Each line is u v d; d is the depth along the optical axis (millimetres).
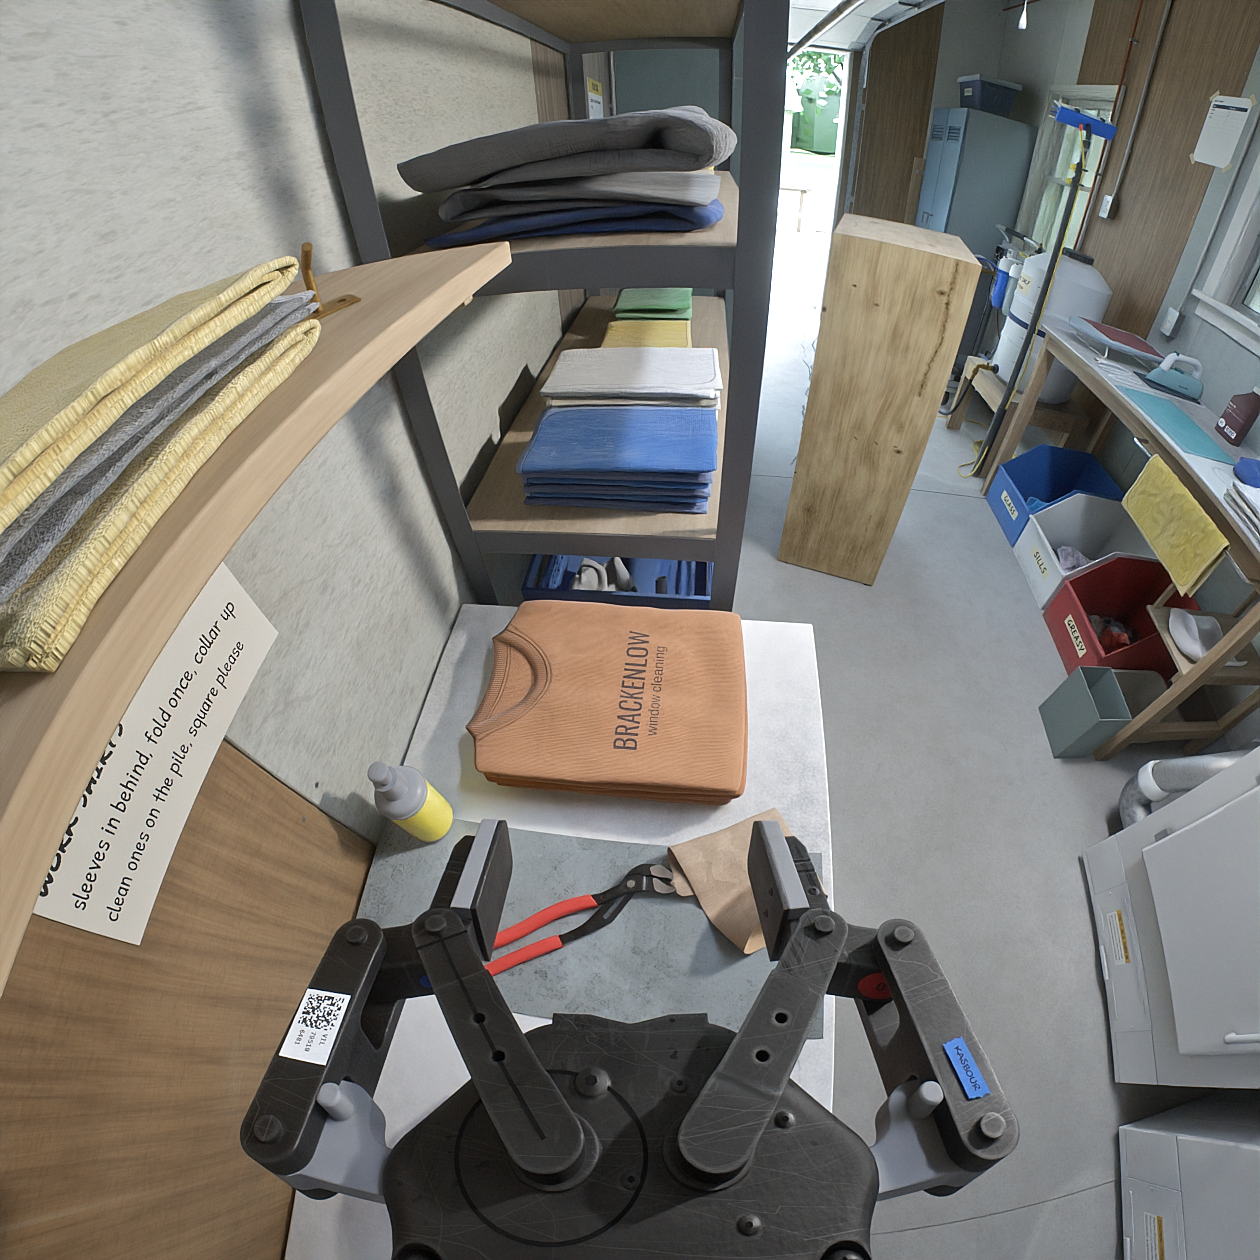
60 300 173
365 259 457
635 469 731
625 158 419
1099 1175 626
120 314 219
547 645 723
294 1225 286
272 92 266
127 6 121
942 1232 638
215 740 352
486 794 640
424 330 240
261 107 264
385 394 572
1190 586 970
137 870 259
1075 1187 625
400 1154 56
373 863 576
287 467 161
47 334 172
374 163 437
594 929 524
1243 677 1010
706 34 851
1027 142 1924
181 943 287
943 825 1322
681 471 728
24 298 150
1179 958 703
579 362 966
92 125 145
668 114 379
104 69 132
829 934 104
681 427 809
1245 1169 343
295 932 431
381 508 599
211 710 348
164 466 122
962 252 1073
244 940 358
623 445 780
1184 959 688
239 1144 277
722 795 607
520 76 734
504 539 790
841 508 1711
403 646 678
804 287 4430
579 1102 69
